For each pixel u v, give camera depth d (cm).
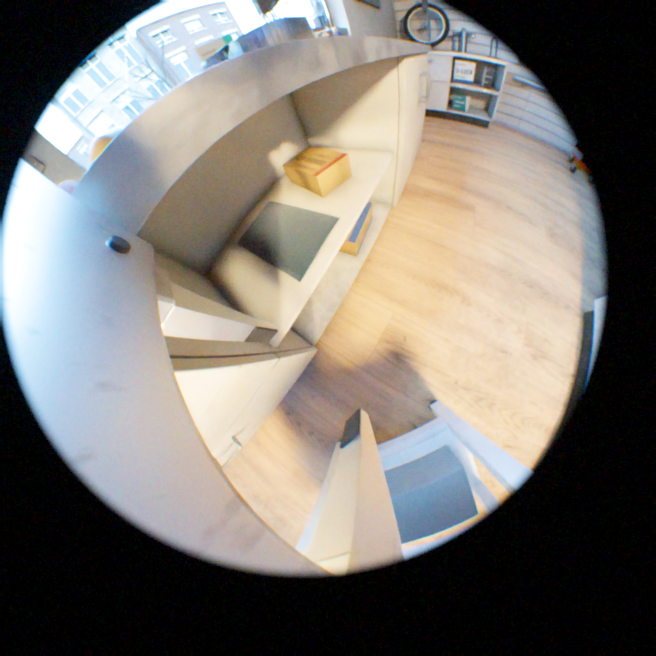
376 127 34.7
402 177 49.9
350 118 36.3
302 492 32.1
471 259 46.5
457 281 46.5
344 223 33.8
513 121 47.4
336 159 34.1
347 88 27.9
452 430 20.0
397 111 27.2
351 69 22.6
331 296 53.6
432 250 54.8
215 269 44.1
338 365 51.9
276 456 42.3
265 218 44.1
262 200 49.7
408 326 48.4
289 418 48.6
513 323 31.1
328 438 41.1
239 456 45.4
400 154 38.2
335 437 40.6
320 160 36.3
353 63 7.6
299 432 45.0
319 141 50.5
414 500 11.3
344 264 56.6
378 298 56.5
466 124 74.2
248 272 38.2
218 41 12.6
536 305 27.6
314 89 31.9
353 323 56.4
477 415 25.8
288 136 45.7
